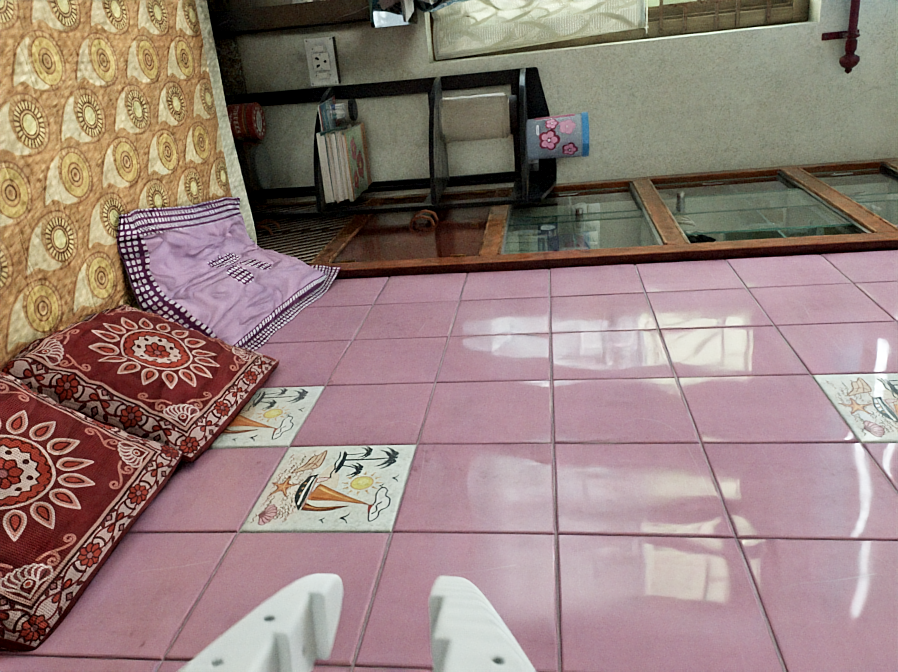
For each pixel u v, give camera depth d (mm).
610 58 2421
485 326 1495
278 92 2574
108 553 904
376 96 2532
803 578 781
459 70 2498
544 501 940
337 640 760
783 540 837
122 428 1097
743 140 2458
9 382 1009
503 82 2459
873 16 2281
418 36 2477
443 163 2469
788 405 1101
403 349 1427
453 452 1065
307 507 977
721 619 740
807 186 2179
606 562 828
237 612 813
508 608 778
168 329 1301
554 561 838
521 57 2457
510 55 2463
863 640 701
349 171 2339
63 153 1245
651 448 1030
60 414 1010
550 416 1136
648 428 1077
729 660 694
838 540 833
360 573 849
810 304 1438
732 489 930
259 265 1674
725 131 2455
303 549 900
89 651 784
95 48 1345
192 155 1684
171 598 846
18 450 933
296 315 1661
